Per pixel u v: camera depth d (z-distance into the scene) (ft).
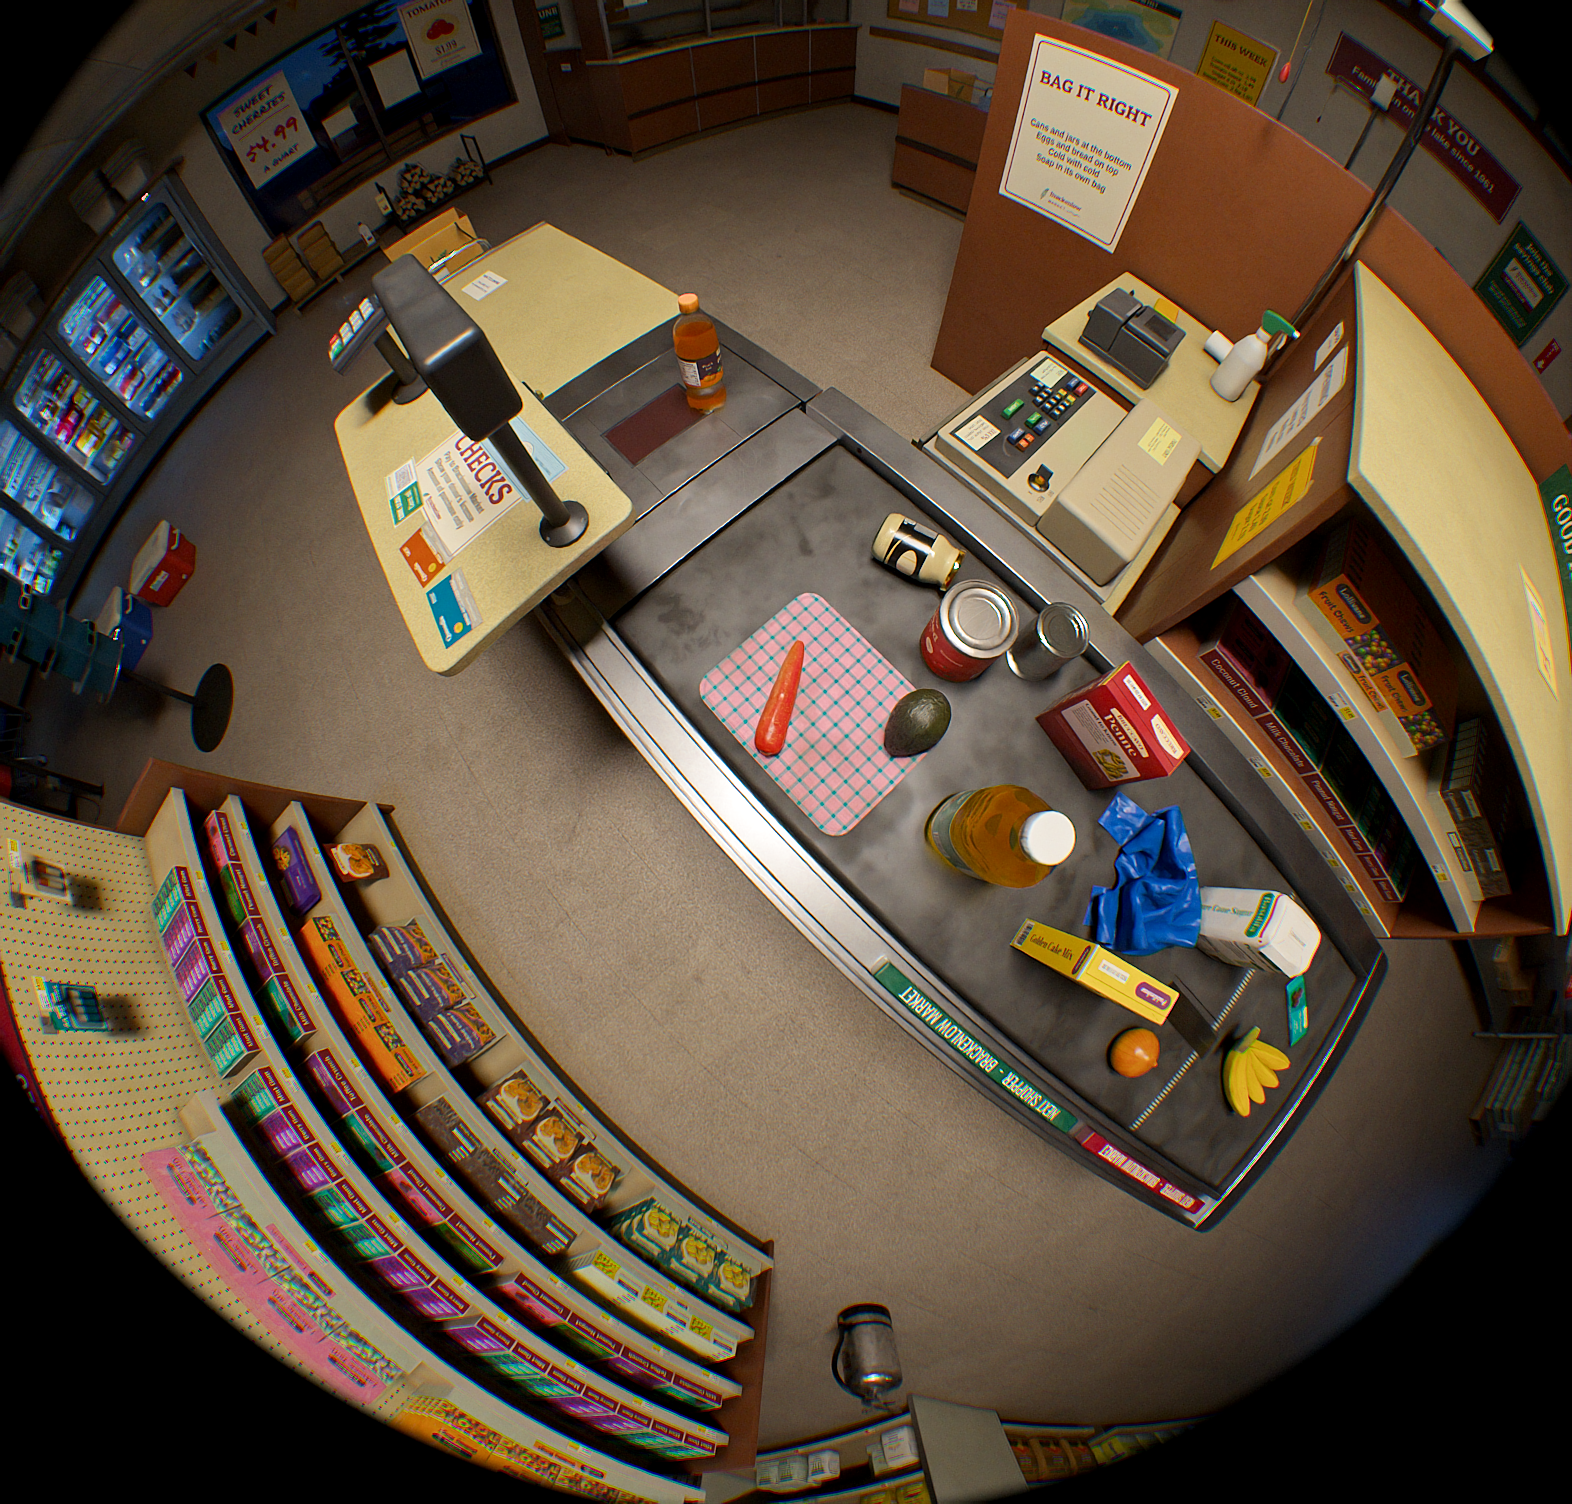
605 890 4.430
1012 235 4.406
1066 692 2.261
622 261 8.188
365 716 5.035
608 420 2.906
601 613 2.437
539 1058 3.398
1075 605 2.333
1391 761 1.255
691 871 4.517
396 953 3.101
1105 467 2.522
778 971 4.156
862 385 6.718
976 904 1.925
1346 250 1.800
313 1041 1.882
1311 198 1.849
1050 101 2.911
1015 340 5.442
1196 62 4.998
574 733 5.011
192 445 7.524
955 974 1.814
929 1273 2.572
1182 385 3.101
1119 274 3.834
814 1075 3.740
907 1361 1.756
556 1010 3.934
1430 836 1.101
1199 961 1.722
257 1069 1.217
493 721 5.047
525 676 5.237
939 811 1.926
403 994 3.016
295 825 3.134
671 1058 3.796
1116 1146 1.318
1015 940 1.827
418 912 3.784
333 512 6.215
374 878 3.872
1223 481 2.766
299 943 2.503
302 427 7.093
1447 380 1.334
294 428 7.116
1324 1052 1.300
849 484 2.694
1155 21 4.763
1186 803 2.029
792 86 10.796
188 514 6.567
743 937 4.282
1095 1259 2.327
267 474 6.703
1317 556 1.533
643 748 2.113
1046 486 2.704
